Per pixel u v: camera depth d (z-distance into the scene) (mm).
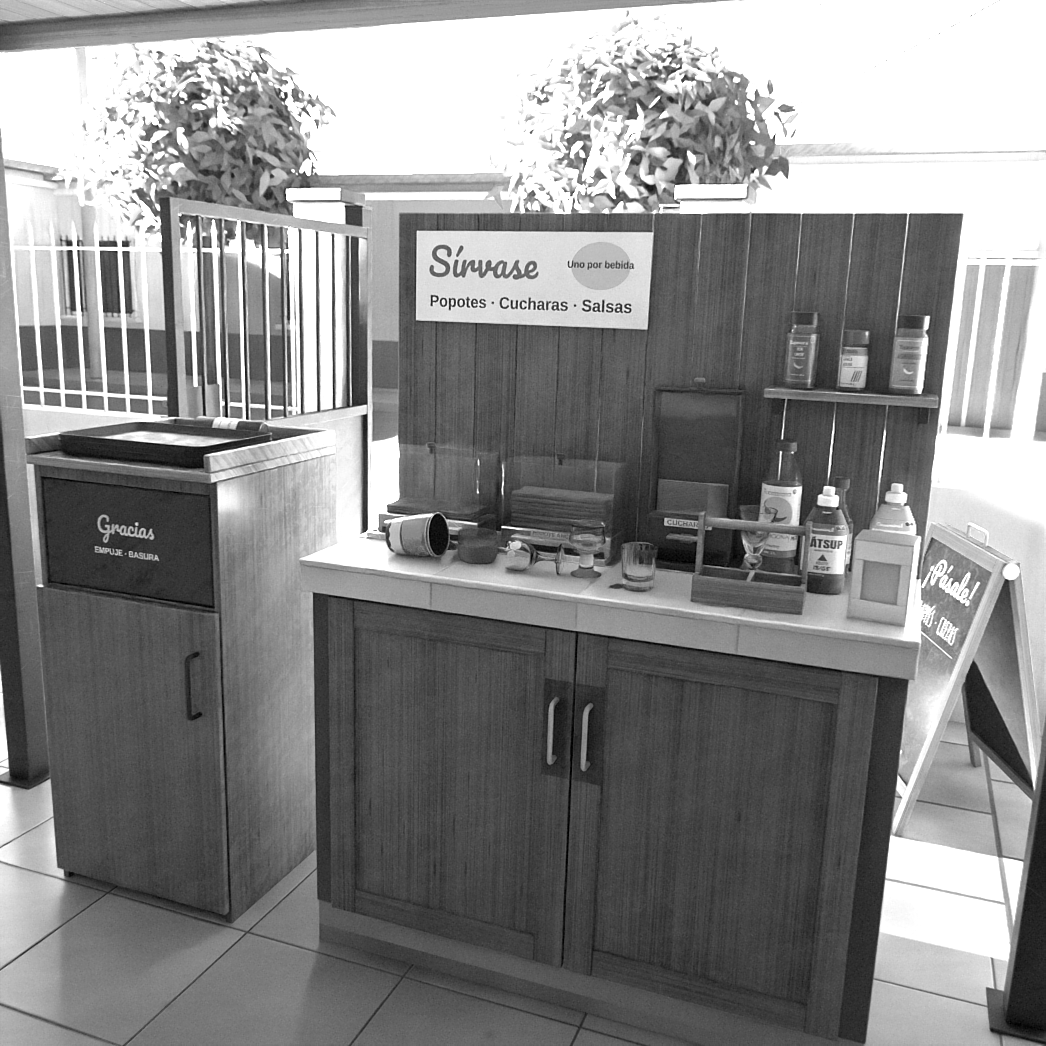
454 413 2388
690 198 3628
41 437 2309
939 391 2008
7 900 2434
